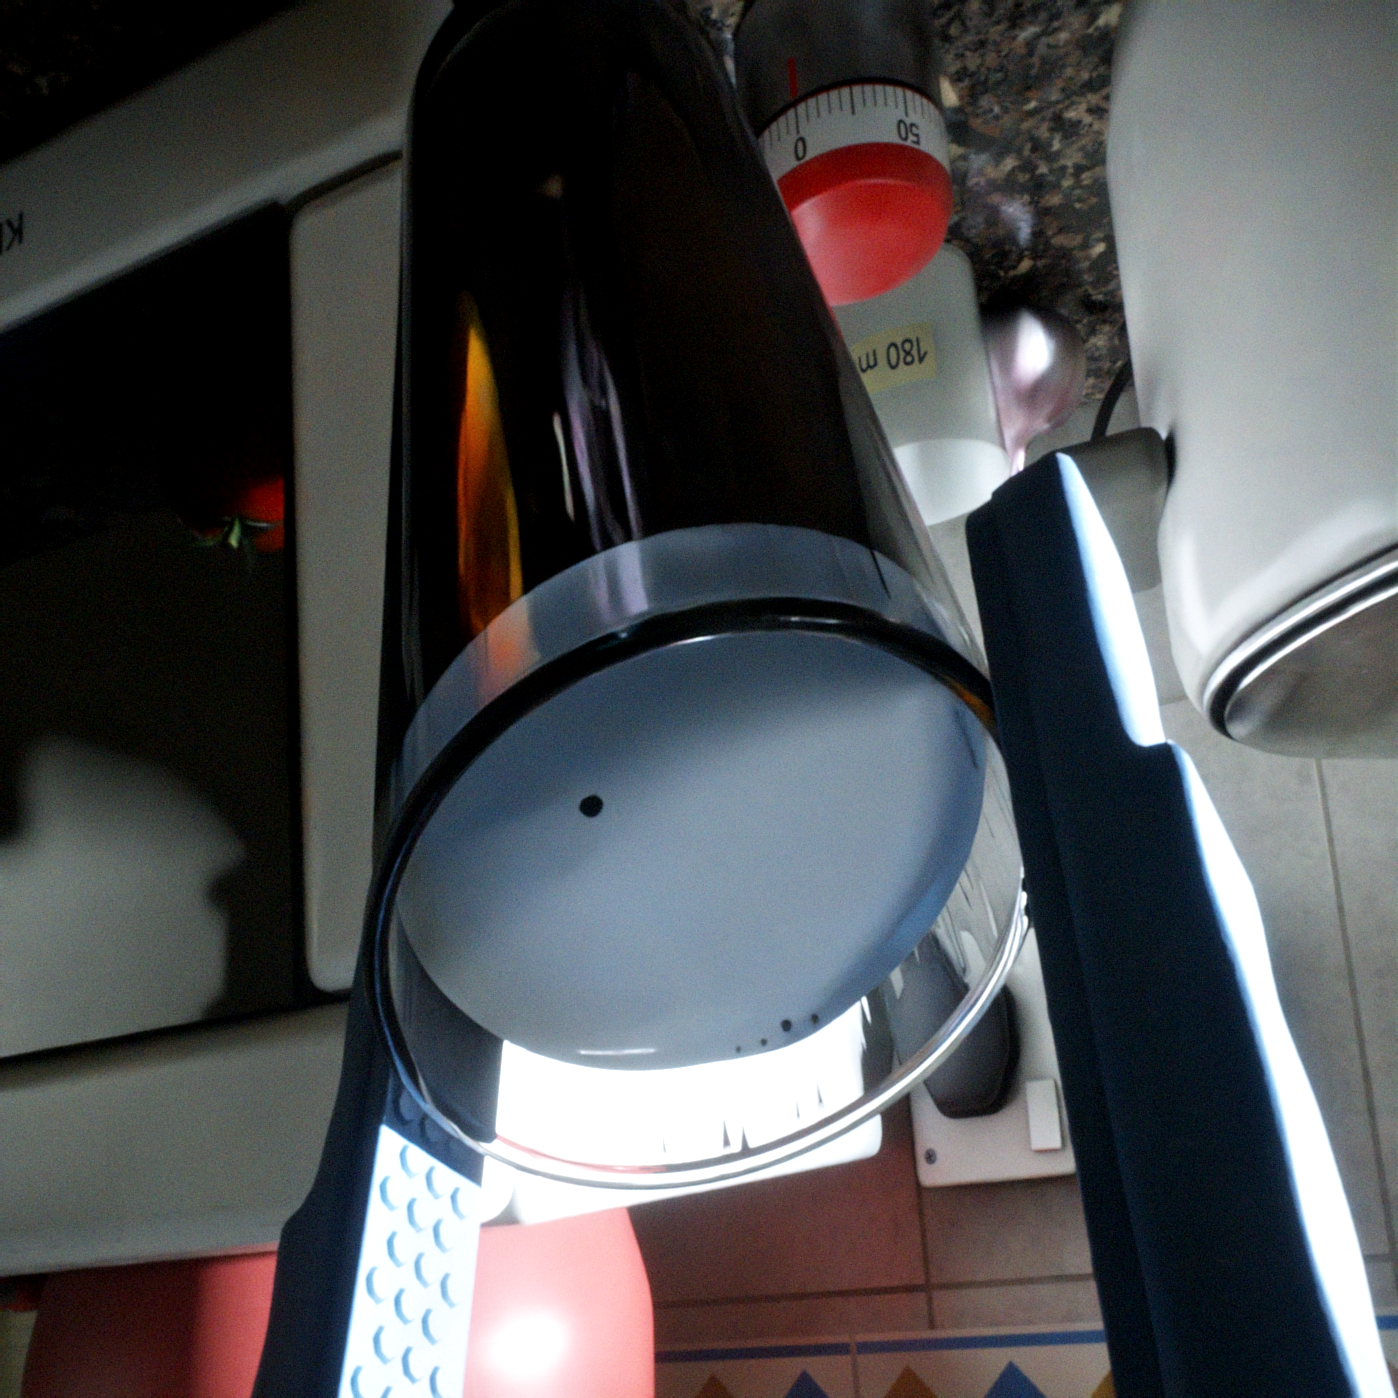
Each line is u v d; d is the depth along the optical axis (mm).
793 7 386
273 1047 313
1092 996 97
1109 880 101
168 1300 411
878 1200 653
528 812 143
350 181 346
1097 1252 89
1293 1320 79
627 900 154
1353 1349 78
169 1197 320
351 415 328
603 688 135
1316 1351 77
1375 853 582
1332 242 300
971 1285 630
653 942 159
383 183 333
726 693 138
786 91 384
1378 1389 82
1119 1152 90
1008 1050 590
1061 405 557
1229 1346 80
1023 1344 616
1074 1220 614
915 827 154
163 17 383
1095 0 415
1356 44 297
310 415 333
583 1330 444
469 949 154
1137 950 97
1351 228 296
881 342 508
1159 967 95
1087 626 117
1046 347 548
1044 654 117
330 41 347
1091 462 364
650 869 151
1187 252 346
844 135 375
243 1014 328
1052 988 101
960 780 150
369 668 315
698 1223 690
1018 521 127
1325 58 303
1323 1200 88
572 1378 436
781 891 157
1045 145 475
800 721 142
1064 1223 616
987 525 131
